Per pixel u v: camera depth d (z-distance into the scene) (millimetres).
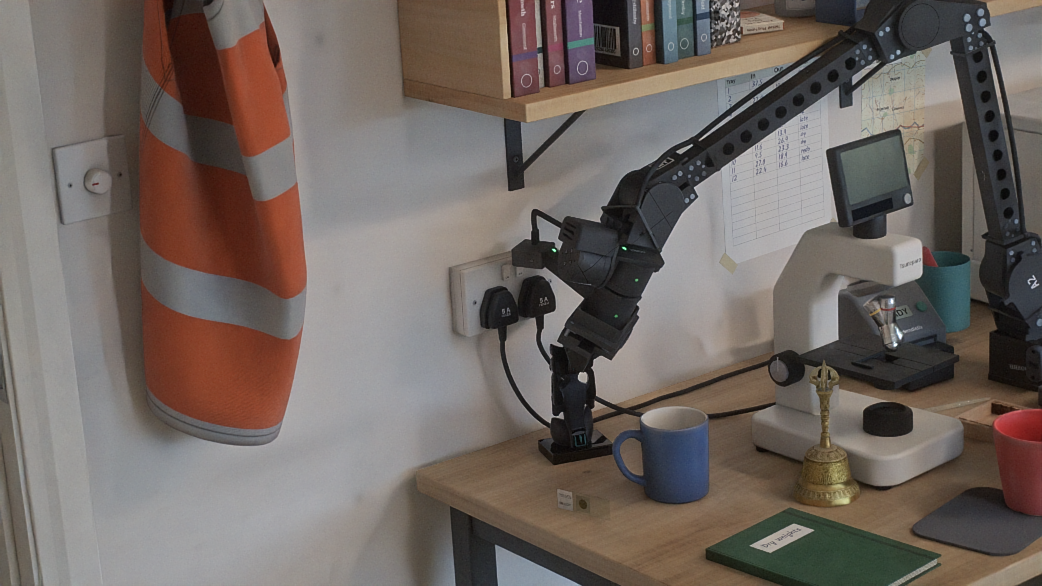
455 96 2455
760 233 2964
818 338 2590
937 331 2842
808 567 2269
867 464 2485
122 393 2383
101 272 2336
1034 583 3534
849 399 2662
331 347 2549
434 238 2612
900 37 2566
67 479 2343
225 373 2335
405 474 2658
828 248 2526
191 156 2283
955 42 2650
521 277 2667
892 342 2504
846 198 2445
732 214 2923
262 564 2549
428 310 2629
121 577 2430
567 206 2735
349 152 2509
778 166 2960
